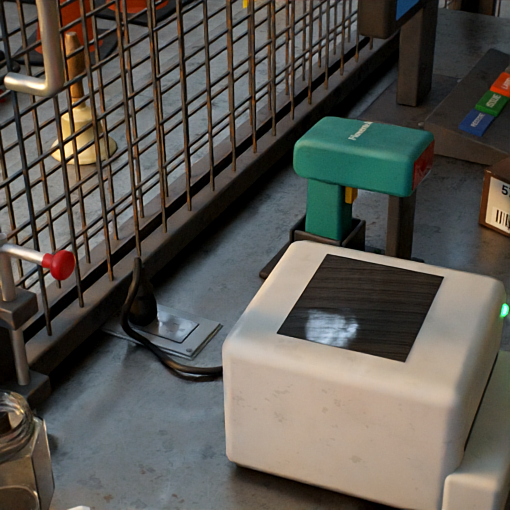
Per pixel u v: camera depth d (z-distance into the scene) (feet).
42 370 3.274
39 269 3.183
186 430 3.139
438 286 2.930
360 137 3.451
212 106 4.924
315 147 3.458
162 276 3.796
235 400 2.830
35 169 4.458
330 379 2.673
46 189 3.353
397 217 3.489
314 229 3.693
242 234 4.016
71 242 3.307
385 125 3.513
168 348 3.435
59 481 2.977
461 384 2.606
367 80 5.131
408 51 4.692
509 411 2.884
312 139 3.469
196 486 2.952
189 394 3.270
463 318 2.809
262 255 3.896
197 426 3.152
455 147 4.443
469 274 2.978
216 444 3.088
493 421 2.853
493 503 2.689
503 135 4.451
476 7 6.734
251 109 4.478
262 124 4.299
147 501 2.909
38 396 3.075
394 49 5.315
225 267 3.836
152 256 3.696
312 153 3.472
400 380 2.620
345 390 2.669
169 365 3.360
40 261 2.762
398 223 3.502
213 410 3.209
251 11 3.959
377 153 3.367
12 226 3.255
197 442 3.096
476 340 2.744
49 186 4.339
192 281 3.767
